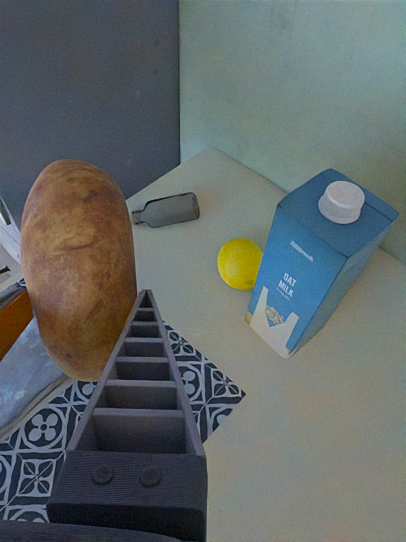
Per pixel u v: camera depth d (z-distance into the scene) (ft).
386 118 1.376
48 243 0.485
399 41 1.195
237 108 1.855
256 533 1.104
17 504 1.128
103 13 1.470
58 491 0.241
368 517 1.131
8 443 1.226
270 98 1.683
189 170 2.012
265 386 1.359
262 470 1.202
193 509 0.231
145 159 2.189
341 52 1.345
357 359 1.425
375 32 1.228
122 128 1.913
